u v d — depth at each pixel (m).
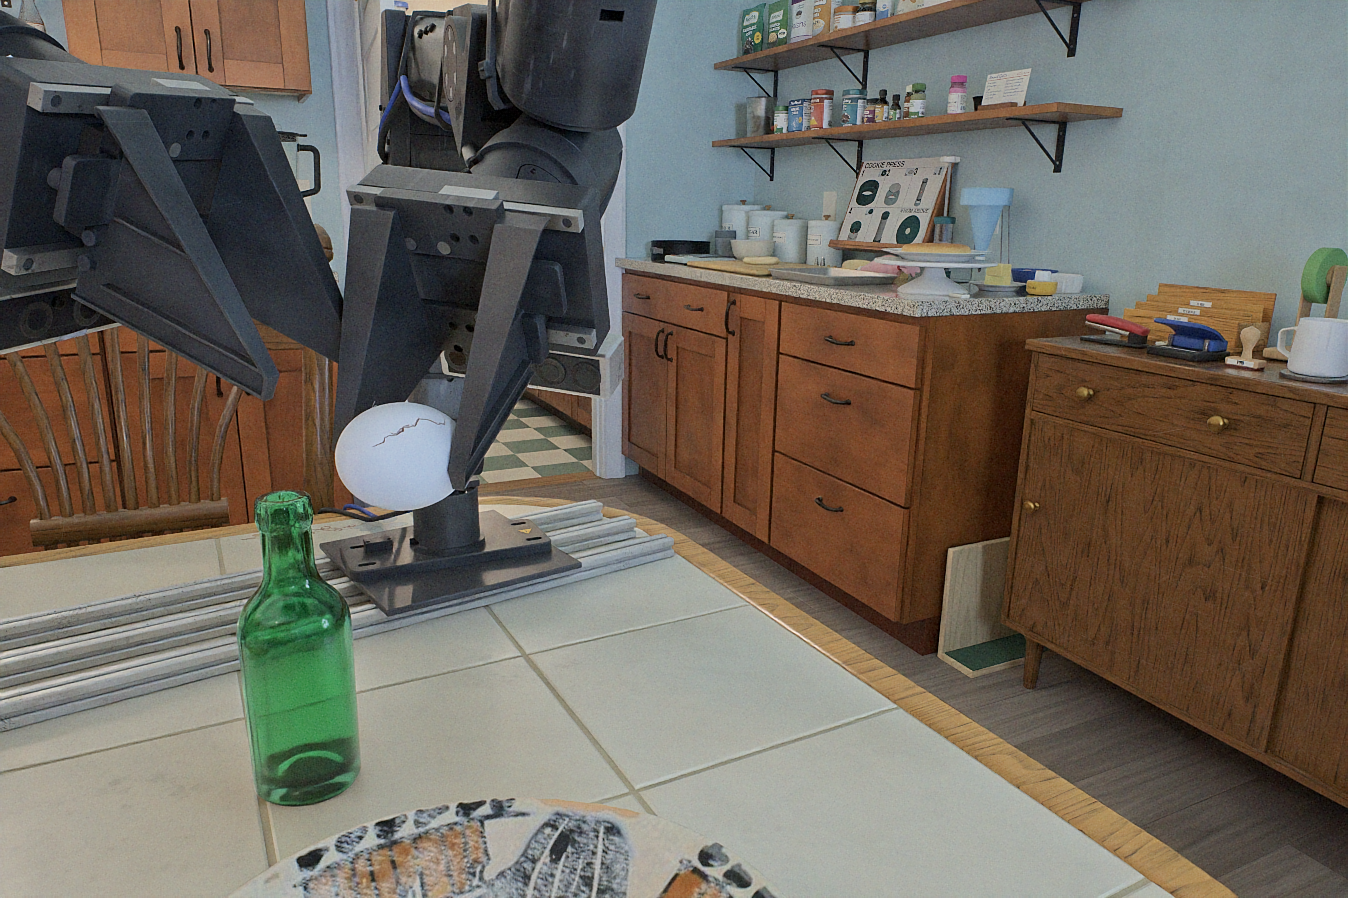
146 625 0.728
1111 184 2.313
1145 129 2.215
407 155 0.682
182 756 0.591
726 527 3.233
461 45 0.449
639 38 0.384
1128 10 2.224
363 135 3.107
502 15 0.408
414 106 0.561
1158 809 1.760
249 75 2.636
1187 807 1.769
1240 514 1.655
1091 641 1.978
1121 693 2.185
